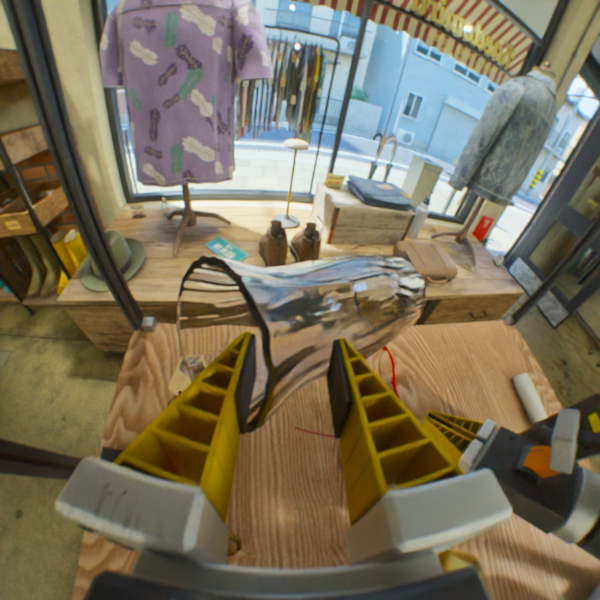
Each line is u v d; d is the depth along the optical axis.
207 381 0.066
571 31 0.544
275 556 0.163
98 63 0.586
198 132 0.613
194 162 0.672
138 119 0.539
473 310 1.167
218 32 0.415
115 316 0.728
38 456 0.084
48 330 0.917
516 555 0.152
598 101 0.986
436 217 1.624
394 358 0.378
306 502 0.212
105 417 0.744
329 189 1.084
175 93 0.500
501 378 0.371
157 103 0.510
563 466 0.090
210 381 0.068
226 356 0.076
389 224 1.089
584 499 0.077
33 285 0.902
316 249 0.795
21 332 0.845
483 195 0.956
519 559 0.147
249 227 1.100
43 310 0.986
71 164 0.143
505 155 0.797
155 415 0.249
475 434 0.199
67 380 0.786
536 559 0.143
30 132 0.496
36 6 0.058
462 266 1.205
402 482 0.056
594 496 0.074
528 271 1.997
